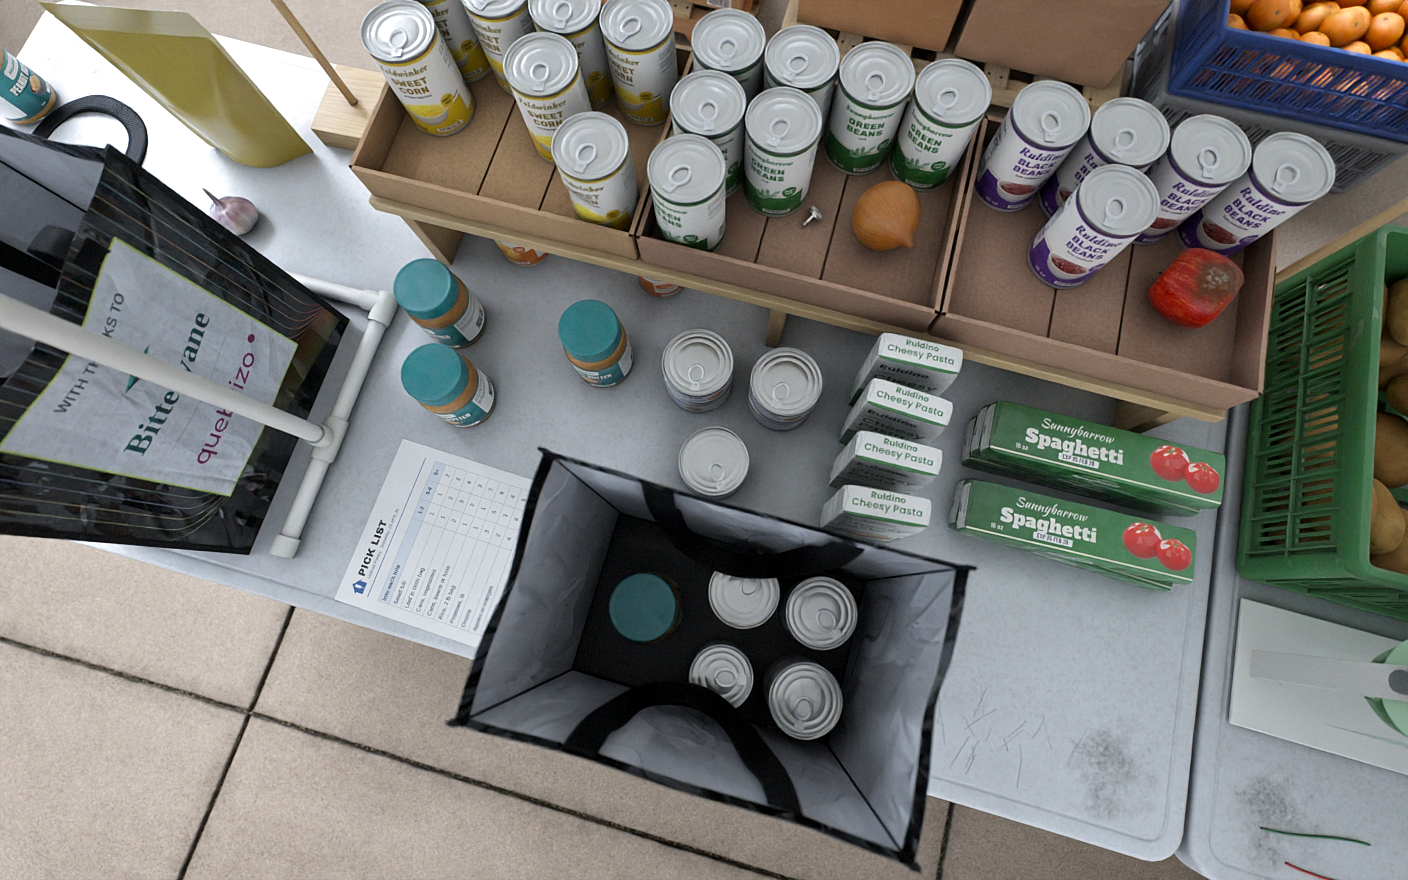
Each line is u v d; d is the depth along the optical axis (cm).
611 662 79.0
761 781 49.7
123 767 146.4
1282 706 77.0
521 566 50.6
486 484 84.3
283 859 142.1
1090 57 160.7
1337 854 74.4
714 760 55.1
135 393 62.7
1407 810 75.3
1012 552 81.9
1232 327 71.2
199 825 143.9
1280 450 78.8
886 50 66.3
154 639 152.3
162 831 143.6
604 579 81.1
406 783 145.1
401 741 147.0
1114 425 85.0
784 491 83.8
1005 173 69.1
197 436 70.6
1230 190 65.7
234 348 72.3
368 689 149.5
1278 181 62.6
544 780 145.0
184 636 152.4
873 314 71.3
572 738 47.6
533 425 86.0
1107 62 160.8
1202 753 76.8
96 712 149.0
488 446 85.4
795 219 74.4
